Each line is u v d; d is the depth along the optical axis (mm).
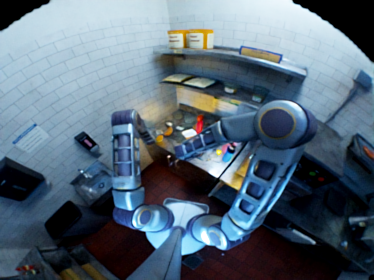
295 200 818
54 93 527
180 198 1817
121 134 471
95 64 562
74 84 577
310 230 664
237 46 537
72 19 208
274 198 296
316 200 778
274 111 174
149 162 2006
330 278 672
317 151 439
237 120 267
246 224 304
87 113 800
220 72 820
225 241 373
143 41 605
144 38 585
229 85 876
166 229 604
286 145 181
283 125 169
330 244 544
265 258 1219
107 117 956
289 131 164
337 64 217
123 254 1434
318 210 710
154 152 1554
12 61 207
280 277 1003
